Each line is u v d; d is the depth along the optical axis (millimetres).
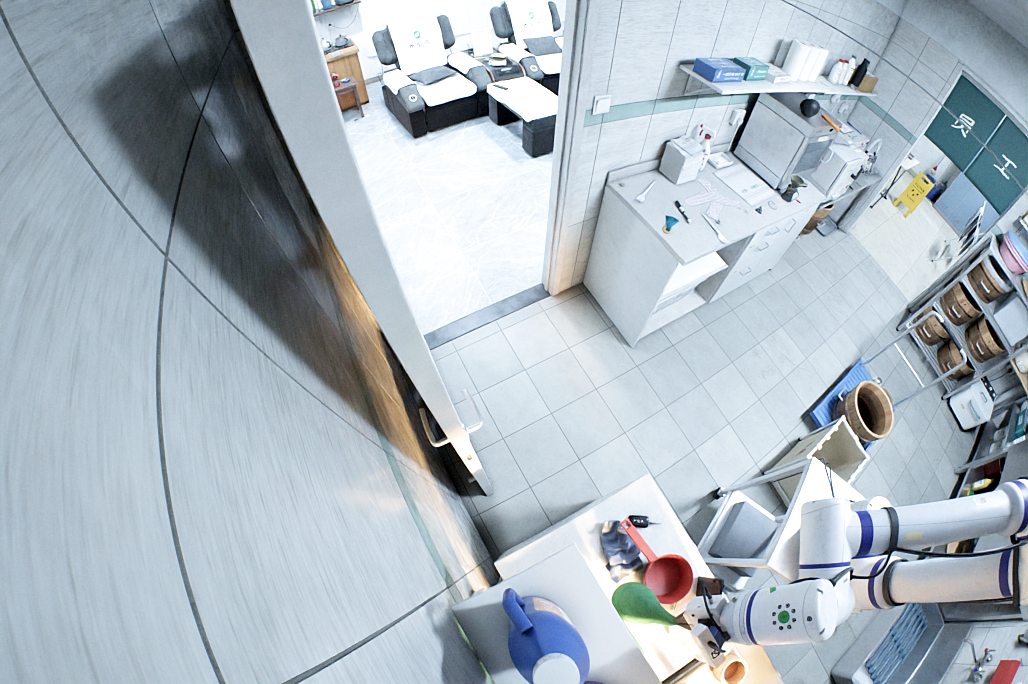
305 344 526
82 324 109
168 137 237
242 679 111
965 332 1915
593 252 2236
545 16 3403
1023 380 1416
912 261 2940
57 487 69
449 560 779
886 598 613
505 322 2383
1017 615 643
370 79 3992
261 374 328
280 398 353
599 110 1376
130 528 101
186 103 285
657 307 2185
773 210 1777
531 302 2454
